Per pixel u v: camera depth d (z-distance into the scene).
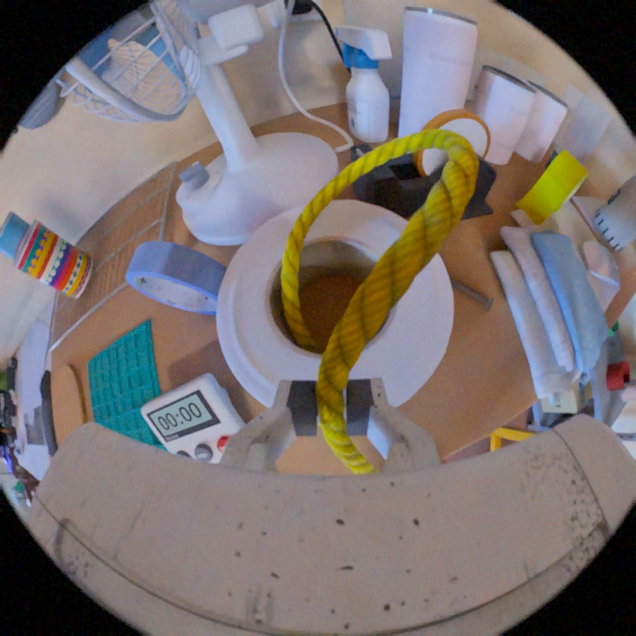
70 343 0.245
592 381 0.378
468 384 0.162
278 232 0.161
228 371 0.192
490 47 0.137
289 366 0.132
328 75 0.253
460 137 0.059
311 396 0.082
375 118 0.214
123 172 0.279
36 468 0.226
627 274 0.141
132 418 0.188
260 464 0.055
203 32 0.110
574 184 0.124
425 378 0.120
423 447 0.056
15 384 0.368
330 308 0.196
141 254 0.126
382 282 0.056
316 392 0.085
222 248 0.232
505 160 0.214
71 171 0.192
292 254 0.143
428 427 0.158
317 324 0.194
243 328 0.143
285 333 0.162
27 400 0.307
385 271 0.056
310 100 0.301
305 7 0.095
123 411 0.189
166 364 0.203
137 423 0.185
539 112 0.134
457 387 0.163
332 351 0.070
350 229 0.154
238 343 0.140
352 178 0.135
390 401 0.120
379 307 0.059
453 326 0.177
